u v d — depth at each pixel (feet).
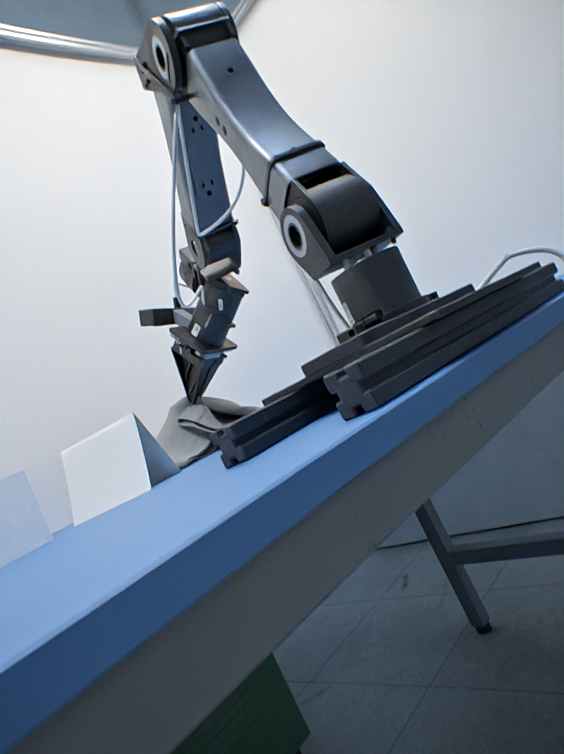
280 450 1.196
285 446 1.230
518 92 3.394
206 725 3.510
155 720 0.615
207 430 2.907
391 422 0.981
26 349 3.114
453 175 3.777
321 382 1.602
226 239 2.602
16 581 1.278
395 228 1.595
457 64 3.561
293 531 0.812
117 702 0.597
